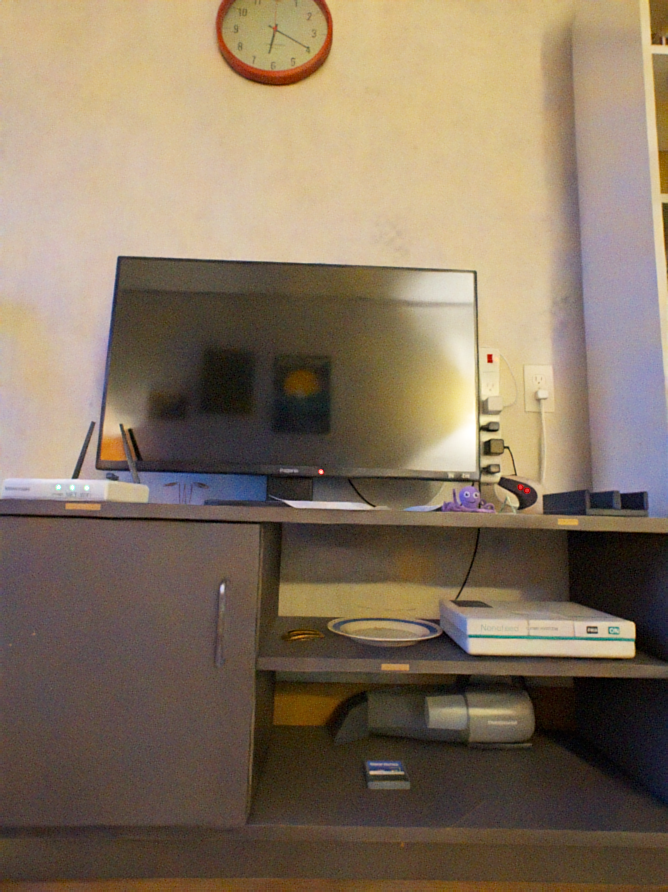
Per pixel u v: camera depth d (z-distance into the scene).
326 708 1.067
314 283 1.037
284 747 0.955
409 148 1.314
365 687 1.076
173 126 1.304
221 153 1.296
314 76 1.339
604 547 0.988
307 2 1.358
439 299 1.040
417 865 0.748
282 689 1.070
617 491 0.805
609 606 0.964
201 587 0.761
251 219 1.270
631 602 0.896
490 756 0.943
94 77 1.318
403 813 0.752
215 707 0.736
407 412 1.002
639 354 1.000
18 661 0.737
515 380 1.208
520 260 1.275
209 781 0.720
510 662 0.769
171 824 0.711
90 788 0.715
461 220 1.287
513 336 1.244
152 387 0.994
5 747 0.720
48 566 0.759
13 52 1.321
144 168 1.283
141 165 1.284
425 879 0.746
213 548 0.770
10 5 1.342
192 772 0.722
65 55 1.325
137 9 1.353
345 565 1.147
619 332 1.072
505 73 1.358
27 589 0.753
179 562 0.765
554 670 0.769
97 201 1.265
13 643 0.741
